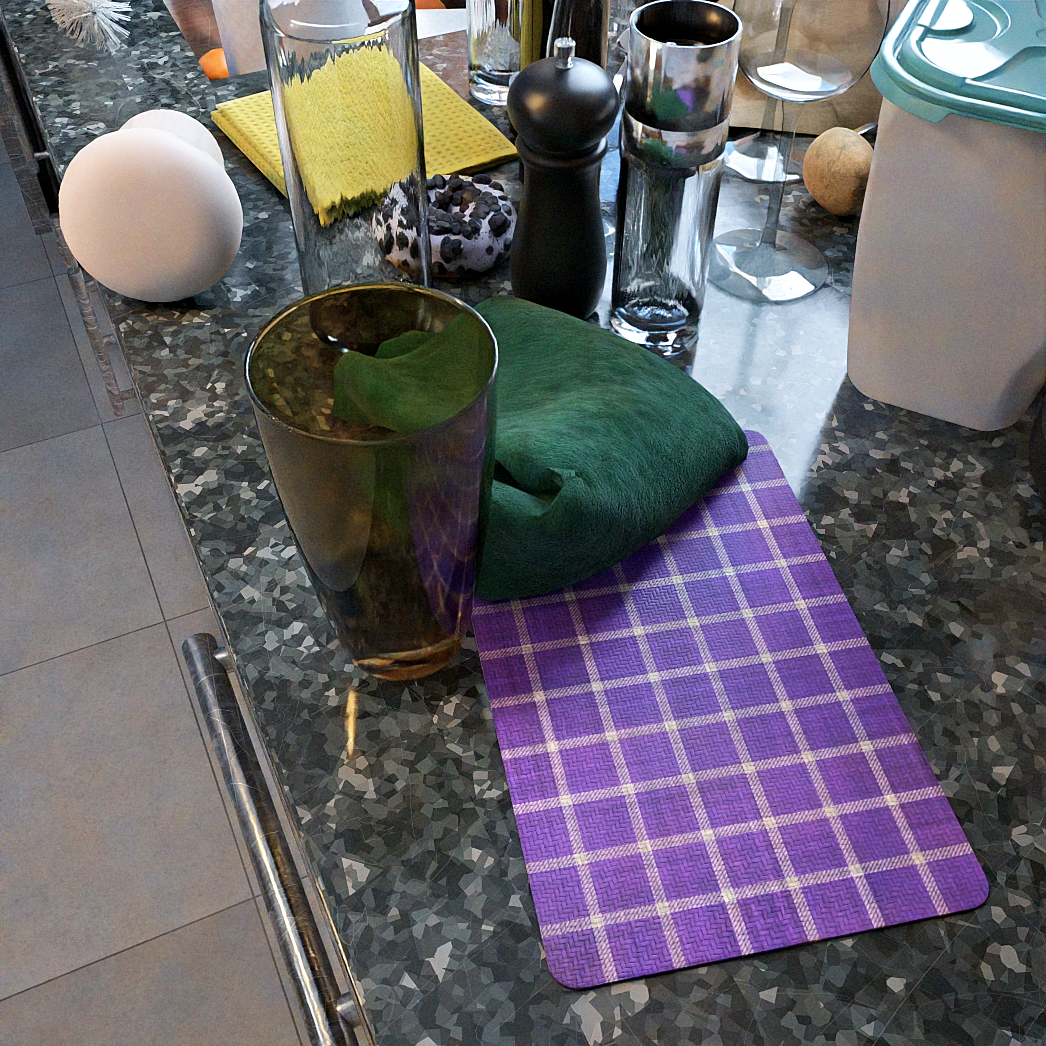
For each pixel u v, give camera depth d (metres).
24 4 0.925
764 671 0.492
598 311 0.661
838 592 0.521
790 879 0.429
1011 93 0.467
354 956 0.411
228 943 1.346
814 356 0.635
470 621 0.512
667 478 0.525
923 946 0.414
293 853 1.422
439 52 0.872
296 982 0.611
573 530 0.471
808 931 0.416
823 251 0.701
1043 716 0.479
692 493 0.538
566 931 0.415
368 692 0.486
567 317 0.599
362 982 0.405
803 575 0.527
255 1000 1.303
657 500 0.517
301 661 0.497
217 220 0.627
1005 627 0.510
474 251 0.666
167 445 0.586
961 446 0.587
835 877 0.430
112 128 0.796
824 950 0.413
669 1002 0.401
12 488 1.837
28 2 0.927
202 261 0.636
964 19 0.512
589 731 0.471
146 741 1.528
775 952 0.413
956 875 0.430
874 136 0.792
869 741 0.469
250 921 1.364
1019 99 0.466
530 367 0.574
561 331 0.585
